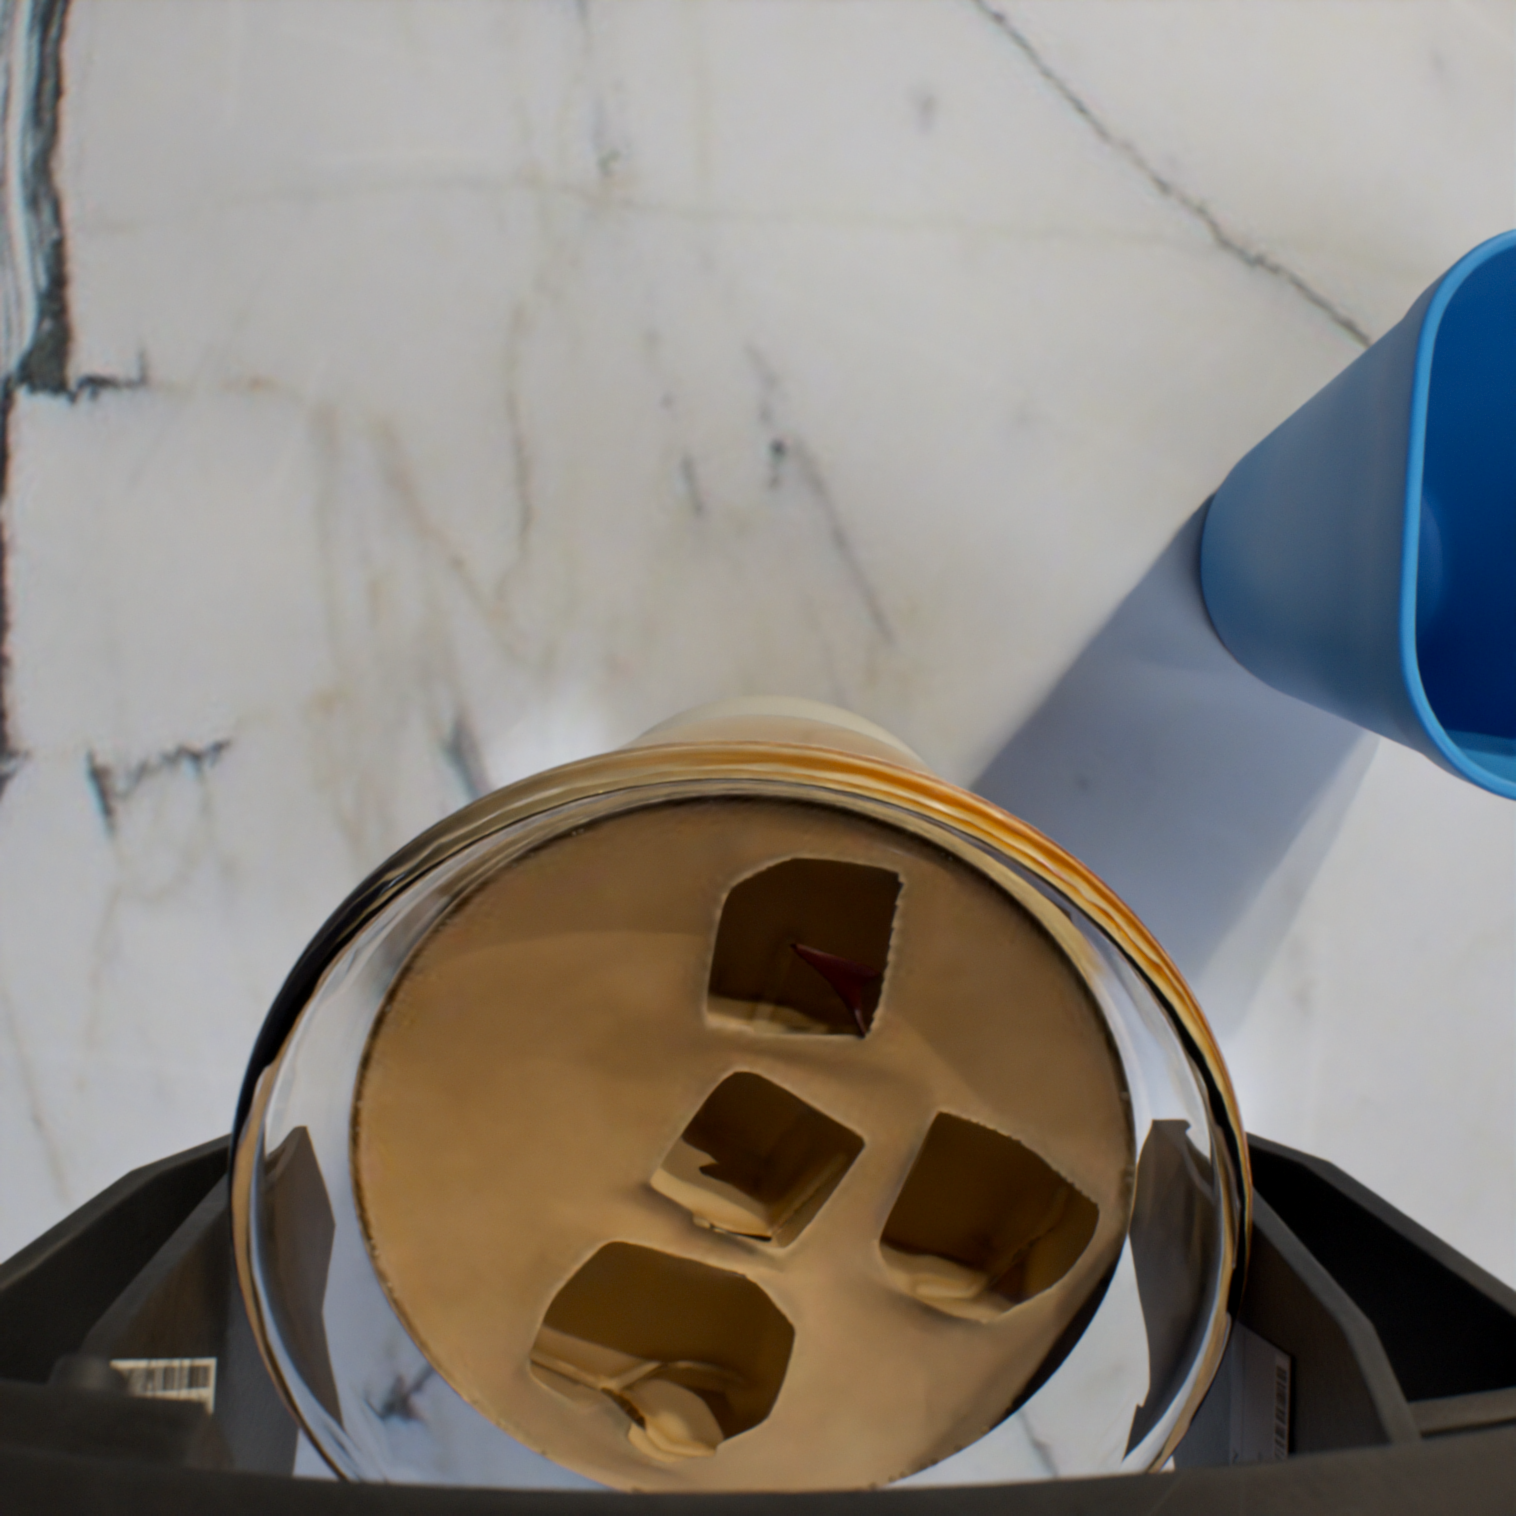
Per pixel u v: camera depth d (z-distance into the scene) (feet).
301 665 0.763
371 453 0.750
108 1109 0.794
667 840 0.351
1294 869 0.755
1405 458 0.416
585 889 0.354
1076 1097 0.355
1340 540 0.487
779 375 0.739
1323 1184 0.333
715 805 0.348
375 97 0.730
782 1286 0.361
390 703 0.764
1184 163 0.719
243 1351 0.319
